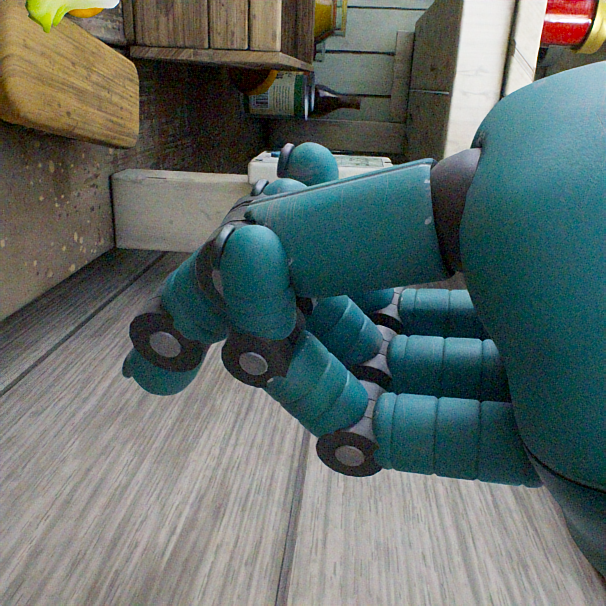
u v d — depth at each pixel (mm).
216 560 215
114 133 361
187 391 329
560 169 81
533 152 85
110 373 346
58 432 287
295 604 198
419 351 149
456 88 424
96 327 407
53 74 285
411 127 1112
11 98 256
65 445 277
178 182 459
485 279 86
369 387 142
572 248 77
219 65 649
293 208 116
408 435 130
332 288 118
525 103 97
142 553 216
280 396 130
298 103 950
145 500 243
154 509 239
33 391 322
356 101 1285
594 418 78
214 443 283
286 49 795
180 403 317
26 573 205
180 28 468
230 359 127
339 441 134
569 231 77
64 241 400
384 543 226
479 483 263
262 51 472
